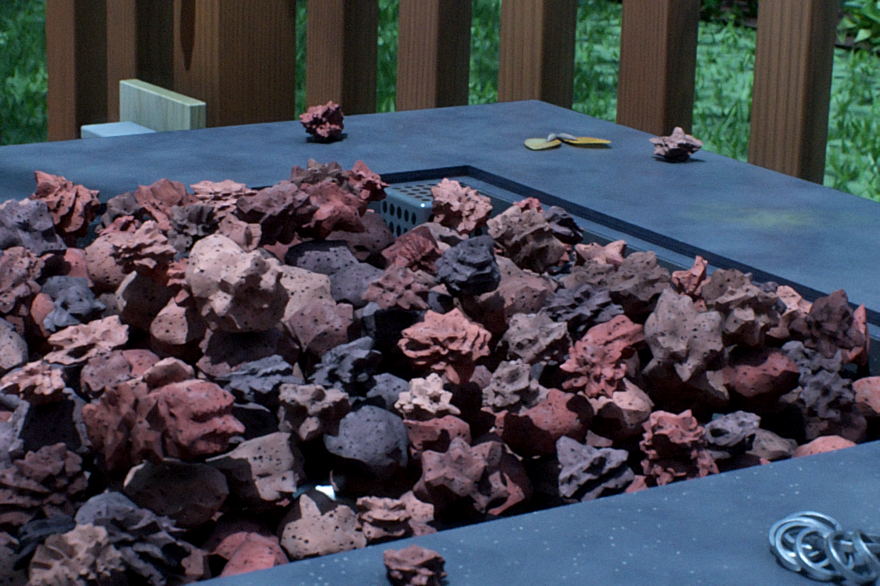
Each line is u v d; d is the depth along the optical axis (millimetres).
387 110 8062
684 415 817
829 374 890
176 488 762
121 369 821
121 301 934
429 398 801
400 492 843
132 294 927
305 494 798
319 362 880
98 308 891
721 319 879
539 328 873
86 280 1015
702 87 8925
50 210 1055
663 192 1231
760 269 1072
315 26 1911
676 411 914
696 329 867
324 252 981
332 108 1333
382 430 816
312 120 1327
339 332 874
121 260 913
